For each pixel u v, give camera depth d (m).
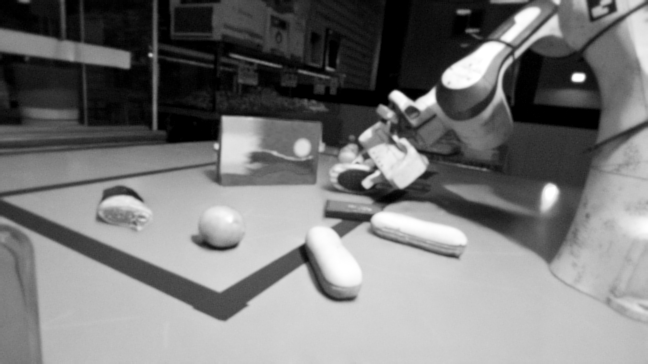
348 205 0.639
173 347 0.272
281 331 0.304
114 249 0.419
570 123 3.024
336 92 3.929
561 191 1.078
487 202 0.842
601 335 0.346
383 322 0.331
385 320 0.335
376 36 7.089
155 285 0.353
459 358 0.293
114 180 0.706
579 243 0.448
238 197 0.678
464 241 0.490
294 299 0.354
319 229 0.446
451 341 0.314
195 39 2.337
